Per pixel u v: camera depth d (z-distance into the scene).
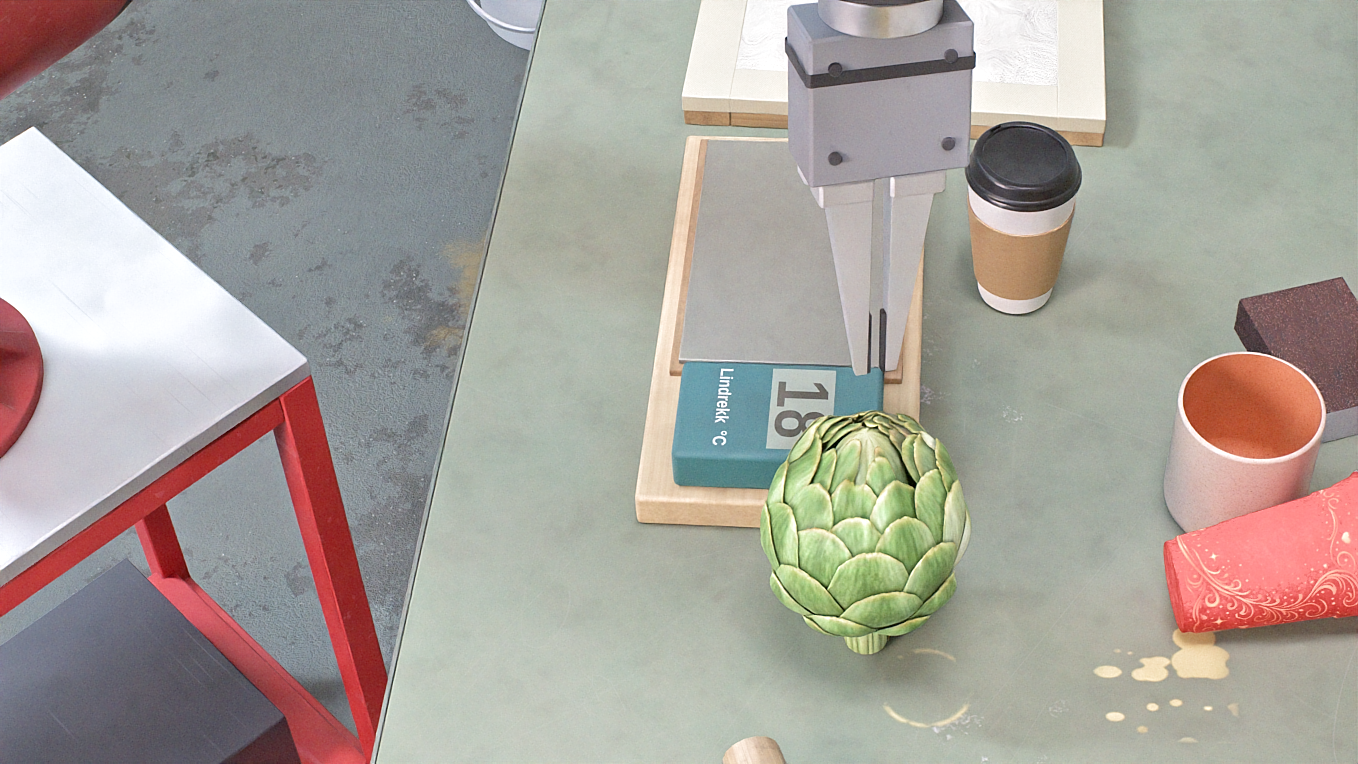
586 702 1.116
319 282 2.563
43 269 1.522
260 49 2.882
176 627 1.814
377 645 1.673
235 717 1.748
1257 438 1.196
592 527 1.196
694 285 1.277
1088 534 1.175
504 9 2.812
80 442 1.404
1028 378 1.256
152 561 1.975
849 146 0.931
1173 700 1.095
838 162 0.932
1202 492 1.132
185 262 1.518
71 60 2.895
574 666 1.132
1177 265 1.314
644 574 1.172
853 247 0.976
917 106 0.927
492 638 1.147
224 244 2.618
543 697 1.119
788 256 1.290
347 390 2.440
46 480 1.382
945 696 1.107
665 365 1.247
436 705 1.119
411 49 2.862
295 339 2.500
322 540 1.557
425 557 1.187
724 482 1.176
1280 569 1.082
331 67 2.845
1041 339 1.277
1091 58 1.416
